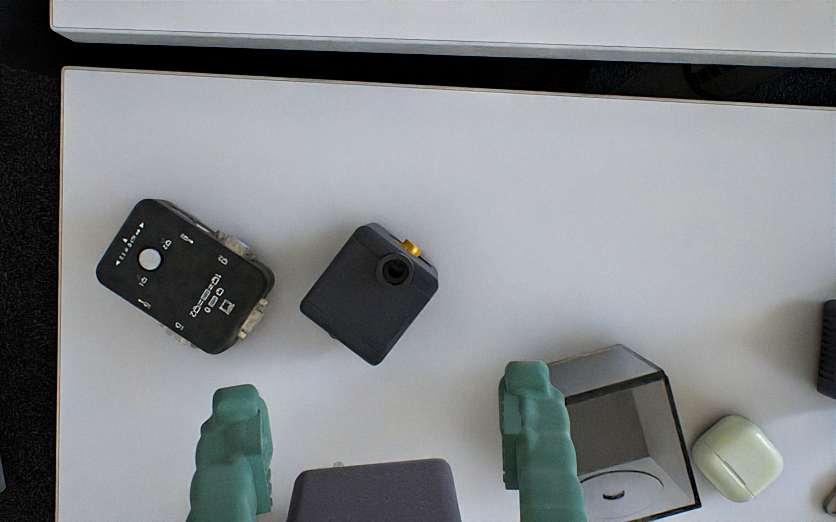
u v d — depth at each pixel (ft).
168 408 1.382
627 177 1.343
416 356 1.372
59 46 1.372
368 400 1.379
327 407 1.381
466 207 1.348
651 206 1.347
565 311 1.364
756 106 1.331
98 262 1.360
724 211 1.347
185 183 1.347
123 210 1.352
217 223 1.353
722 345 1.368
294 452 1.388
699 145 1.337
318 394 1.379
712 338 1.367
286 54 2.151
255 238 1.355
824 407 1.377
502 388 0.745
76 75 1.332
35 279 3.746
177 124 1.338
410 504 0.376
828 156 1.338
